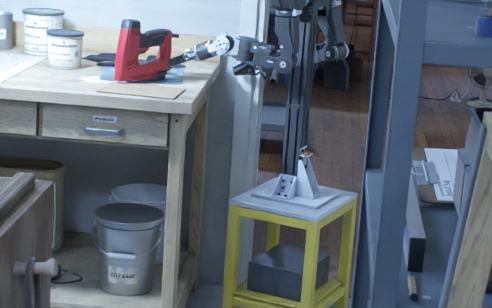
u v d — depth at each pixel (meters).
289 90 3.808
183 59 3.746
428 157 2.294
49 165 4.126
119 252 3.687
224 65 4.172
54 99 3.432
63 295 3.697
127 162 4.289
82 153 4.296
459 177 2.015
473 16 1.893
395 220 1.613
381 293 1.640
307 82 3.798
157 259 4.038
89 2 4.160
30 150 4.310
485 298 1.693
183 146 3.520
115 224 3.650
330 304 3.940
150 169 4.288
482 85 8.156
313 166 6.232
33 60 3.904
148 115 3.446
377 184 2.282
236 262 3.866
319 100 8.063
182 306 3.879
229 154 4.248
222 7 4.123
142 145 3.488
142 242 3.690
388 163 1.595
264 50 3.648
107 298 3.697
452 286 1.516
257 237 4.962
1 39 4.068
